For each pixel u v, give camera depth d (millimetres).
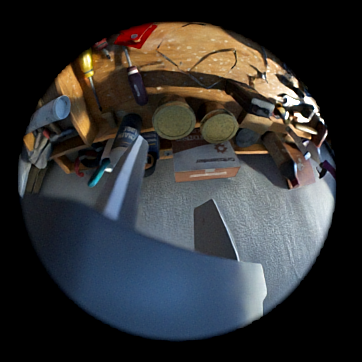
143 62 176
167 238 344
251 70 184
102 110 257
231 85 207
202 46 149
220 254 70
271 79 190
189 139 330
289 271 231
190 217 375
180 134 264
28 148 185
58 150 266
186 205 395
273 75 176
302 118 272
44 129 214
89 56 111
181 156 300
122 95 236
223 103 278
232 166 280
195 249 85
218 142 288
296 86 172
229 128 254
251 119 287
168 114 219
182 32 118
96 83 190
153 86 231
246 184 426
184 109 211
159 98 260
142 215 380
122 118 292
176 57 174
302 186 401
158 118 224
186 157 297
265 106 166
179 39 135
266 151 449
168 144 406
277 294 194
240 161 481
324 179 409
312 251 236
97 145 363
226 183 429
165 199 407
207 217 96
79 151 370
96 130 290
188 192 416
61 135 247
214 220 89
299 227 311
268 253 288
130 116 271
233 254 64
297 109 247
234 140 454
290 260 254
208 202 104
